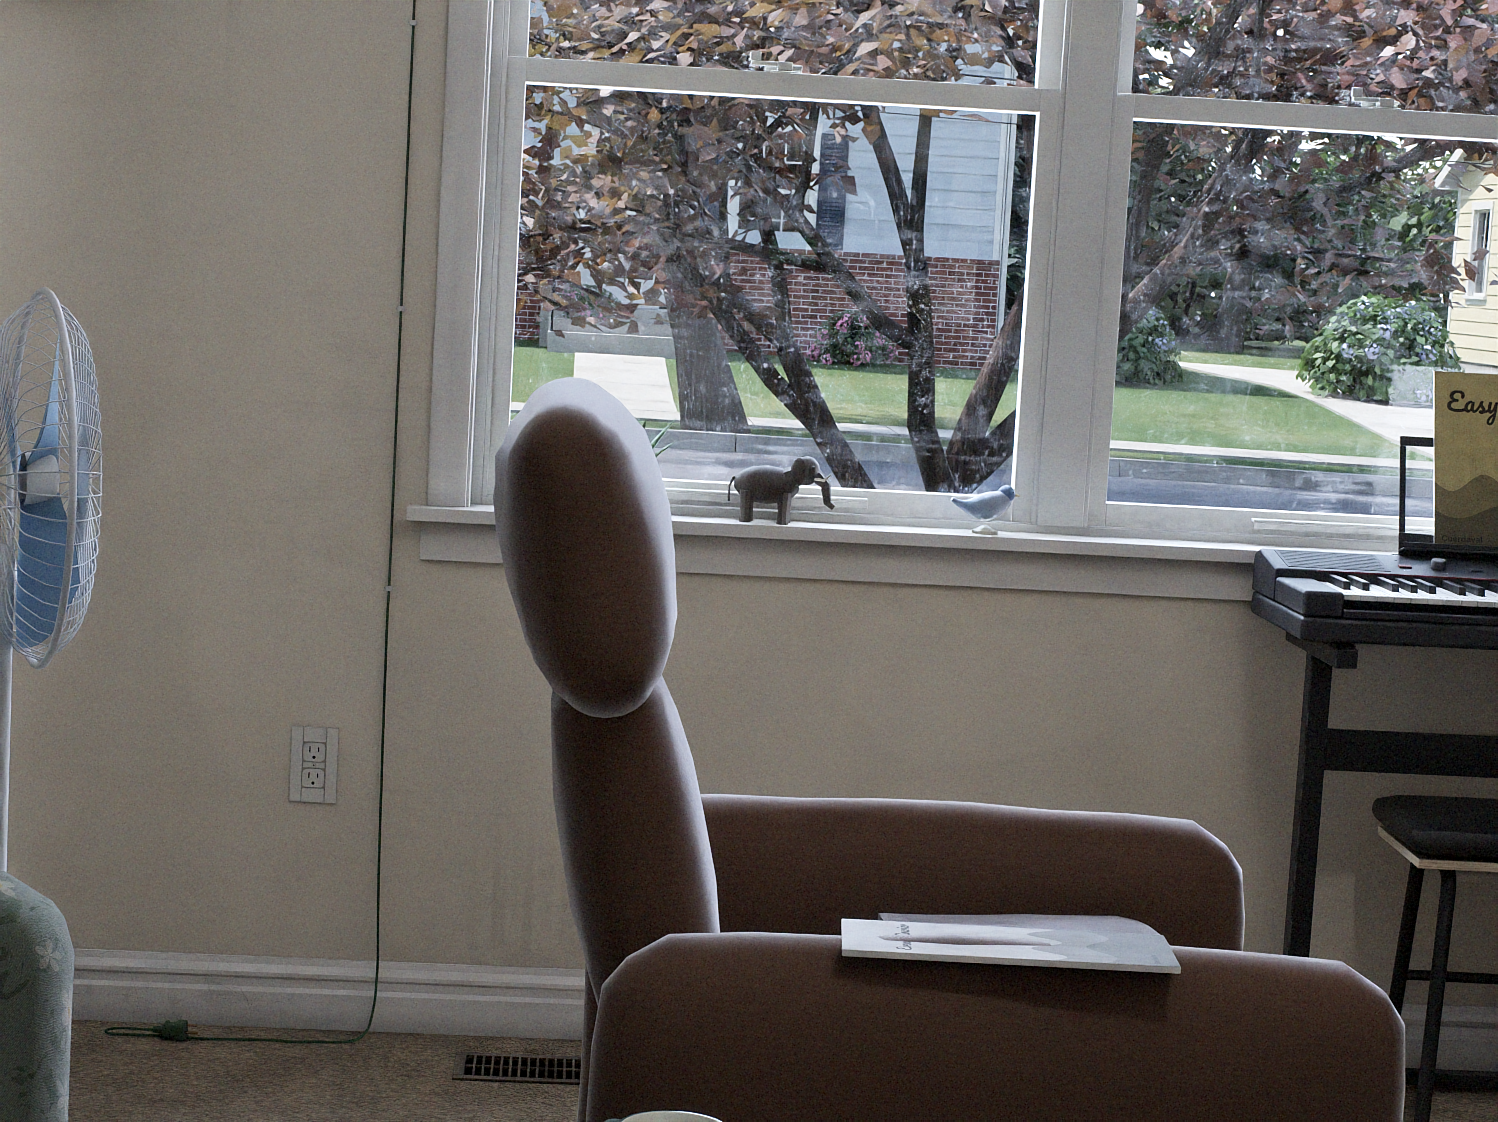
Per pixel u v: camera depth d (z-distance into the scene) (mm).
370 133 4110
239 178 4108
